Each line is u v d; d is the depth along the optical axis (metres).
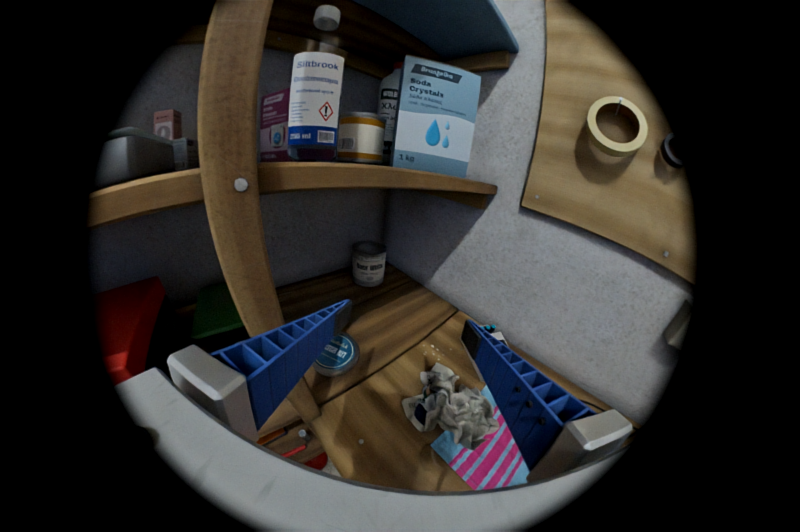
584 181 0.233
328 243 0.593
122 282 0.202
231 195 0.082
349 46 0.319
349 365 0.316
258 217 0.098
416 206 0.582
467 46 0.270
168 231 0.270
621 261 0.211
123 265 0.200
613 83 0.131
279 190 0.116
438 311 0.517
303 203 0.485
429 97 0.255
